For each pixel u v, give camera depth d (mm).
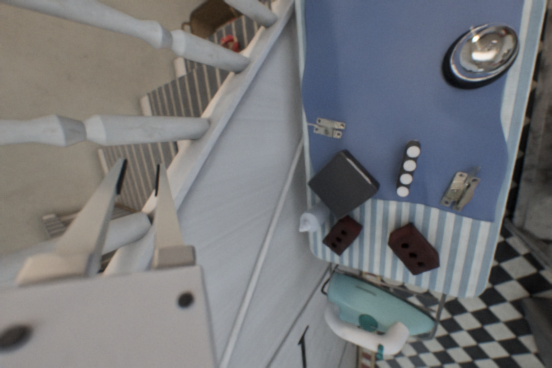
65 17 162
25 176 634
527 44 241
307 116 435
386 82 338
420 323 390
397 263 408
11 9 583
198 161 251
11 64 593
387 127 355
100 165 802
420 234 359
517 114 262
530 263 906
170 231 108
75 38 709
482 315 1069
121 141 197
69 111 712
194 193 262
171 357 60
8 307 52
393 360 1469
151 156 494
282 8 421
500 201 294
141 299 69
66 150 713
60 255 73
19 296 55
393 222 392
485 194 302
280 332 484
